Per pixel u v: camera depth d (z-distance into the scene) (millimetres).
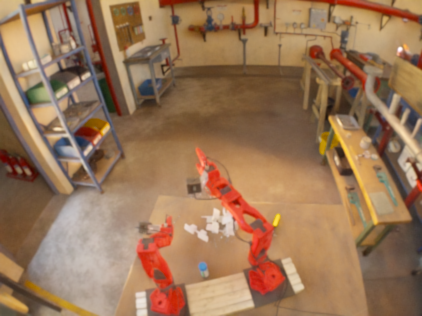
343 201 1524
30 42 1068
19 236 1644
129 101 3288
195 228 828
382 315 952
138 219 1809
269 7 3926
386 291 1070
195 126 2892
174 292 596
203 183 609
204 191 2010
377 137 2097
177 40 4504
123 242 1633
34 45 1102
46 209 1925
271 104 3225
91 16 2308
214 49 4759
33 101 1465
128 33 2970
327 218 811
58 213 1883
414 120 1452
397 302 982
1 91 1284
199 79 4290
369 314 988
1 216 1837
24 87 1430
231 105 3280
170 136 2760
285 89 3642
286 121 2825
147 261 498
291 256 710
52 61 1298
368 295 1091
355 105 2338
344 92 3036
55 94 1399
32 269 1386
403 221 941
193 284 631
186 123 2973
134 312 590
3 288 1111
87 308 1190
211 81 4144
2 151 2166
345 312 517
